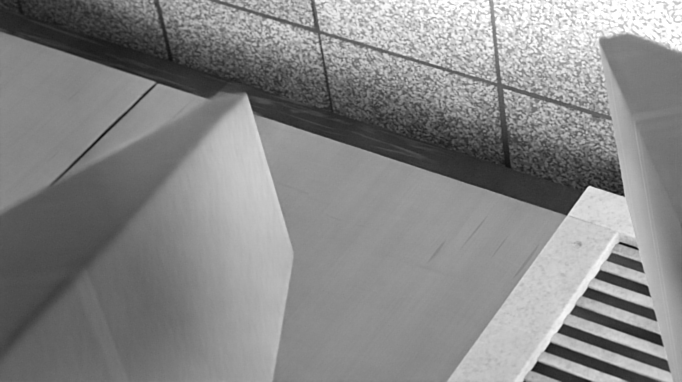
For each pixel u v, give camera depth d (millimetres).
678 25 1621
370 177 1731
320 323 1592
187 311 79
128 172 79
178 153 81
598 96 1721
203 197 82
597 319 1548
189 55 1985
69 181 79
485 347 1517
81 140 1797
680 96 76
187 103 1831
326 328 1587
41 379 64
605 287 1571
